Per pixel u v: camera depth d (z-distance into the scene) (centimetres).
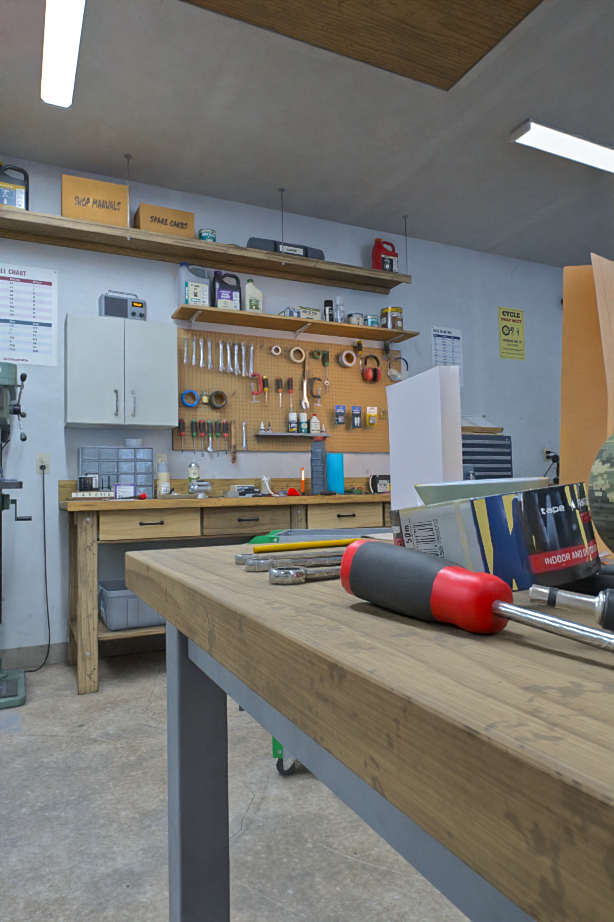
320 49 258.6
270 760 205.8
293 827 164.2
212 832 57.6
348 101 295.8
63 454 340.7
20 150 331.3
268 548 59.0
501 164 356.2
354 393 424.2
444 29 249.5
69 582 329.3
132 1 232.9
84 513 283.8
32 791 187.3
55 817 171.8
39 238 338.2
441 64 270.1
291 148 335.2
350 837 158.9
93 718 248.3
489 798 14.3
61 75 264.2
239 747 217.0
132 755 212.0
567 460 52.3
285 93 288.8
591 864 11.8
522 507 29.1
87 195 331.5
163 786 188.9
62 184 326.5
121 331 334.9
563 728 14.5
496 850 14.1
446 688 17.6
